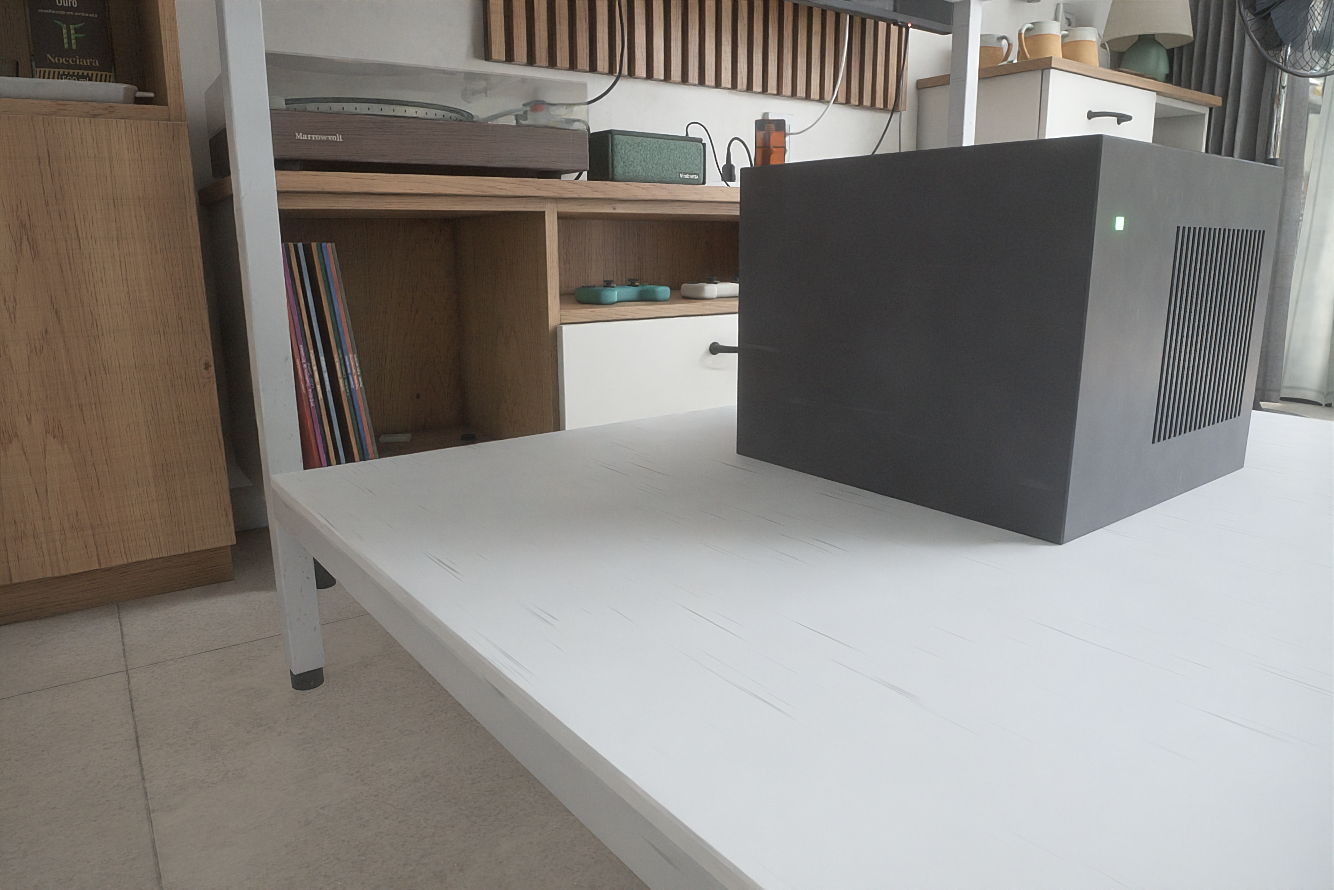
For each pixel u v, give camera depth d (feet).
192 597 3.566
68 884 1.924
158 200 3.133
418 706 2.727
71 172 2.960
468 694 1.539
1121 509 2.147
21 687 2.810
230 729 2.584
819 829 1.026
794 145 6.070
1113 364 1.981
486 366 4.573
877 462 2.391
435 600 1.699
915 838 1.008
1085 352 1.889
